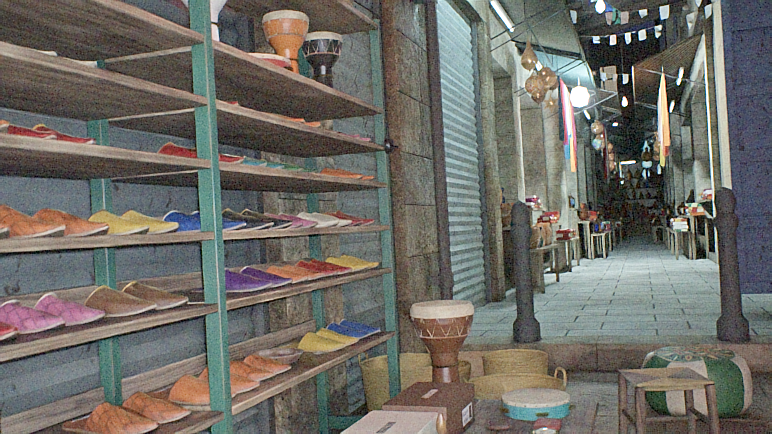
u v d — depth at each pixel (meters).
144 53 1.715
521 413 2.327
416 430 1.844
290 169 2.136
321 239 3.114
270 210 2.804
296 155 2.733
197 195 2.477
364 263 2.658
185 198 2.402
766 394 3.469
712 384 2.506
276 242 2.796
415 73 4.598
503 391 3.060
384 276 2.747
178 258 2.370
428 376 3.018
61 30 1.466
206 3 1.637
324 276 2.342
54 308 1.341
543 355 3.418
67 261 1.902
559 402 2.321
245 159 1.949
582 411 2.388
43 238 1.158
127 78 1.370
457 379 2.507
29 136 1.144
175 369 1.983
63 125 1.922
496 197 6.950
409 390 2.304
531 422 2.291
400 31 4.363
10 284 1.731
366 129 4.086
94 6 1.331
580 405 2.466
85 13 1.368
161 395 1.778
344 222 2.444
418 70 4.667
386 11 4.281
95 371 1.968
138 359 2.136
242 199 2.749
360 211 3.926
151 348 2.208
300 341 2.384
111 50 1.638
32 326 1.235
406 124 4.360
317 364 2.125
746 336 4.074
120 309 1.440
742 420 3.059
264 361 2.032
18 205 1.771
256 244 2.768
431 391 2.272
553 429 2.110
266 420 2.759
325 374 2.833
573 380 3.986
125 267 2.126
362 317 3.874
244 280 1.922
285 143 2.358
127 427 1.442
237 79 2.010
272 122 1.911
